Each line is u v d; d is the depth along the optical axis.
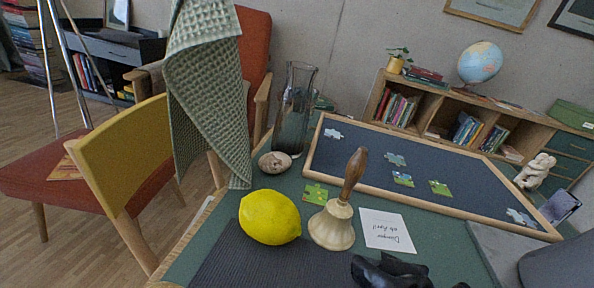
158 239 1.041
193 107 0.315
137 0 1.807
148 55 1.693
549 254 0.355
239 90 0.348
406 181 0.548
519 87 1.674
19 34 1.710
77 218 1.030
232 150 0.372
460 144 1.671
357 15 1.620
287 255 0.324
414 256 0.377
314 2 1.623
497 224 0.480
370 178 0.532
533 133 1.623
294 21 1.706
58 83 1.985
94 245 0.950
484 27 1.528
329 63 1.818
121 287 0.849
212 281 0.272
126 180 0.402
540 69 1.592
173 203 1.226
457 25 1.549
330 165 0.540
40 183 0.723
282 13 1.692
